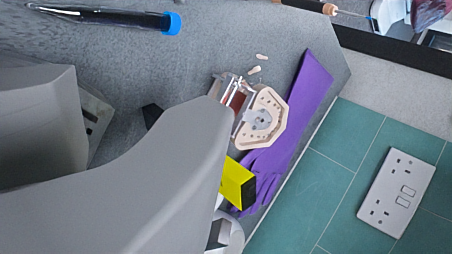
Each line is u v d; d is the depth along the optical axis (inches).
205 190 3.57
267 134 13.06
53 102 3.92
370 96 24.51
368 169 21.13
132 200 2.58
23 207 2.29
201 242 4.35
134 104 10.62
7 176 3.91
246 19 13.80
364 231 18.99
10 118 3.57
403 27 151.55
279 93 18.06
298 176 22.56
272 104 12.87
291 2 13.77
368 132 22.61
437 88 23.00
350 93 25.29
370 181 20.64
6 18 6.77
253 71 15.01
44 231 2.17
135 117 10.81
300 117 19.84
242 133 12.29
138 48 10.07
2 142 3.65
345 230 19.41
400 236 17.80
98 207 2.34
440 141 20.53
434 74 23.84
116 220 2.30
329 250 18.99
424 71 24.28
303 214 20.90
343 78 25.20
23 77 3.80
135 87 10.45
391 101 23.67
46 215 2.24
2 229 2.20
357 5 100.86
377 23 115.24
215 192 4.58
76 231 2.17
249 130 12.05
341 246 18.90
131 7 9.34
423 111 22.38
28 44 7.05
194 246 3.90
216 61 13.19
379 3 107.65
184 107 4.49
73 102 4.69
